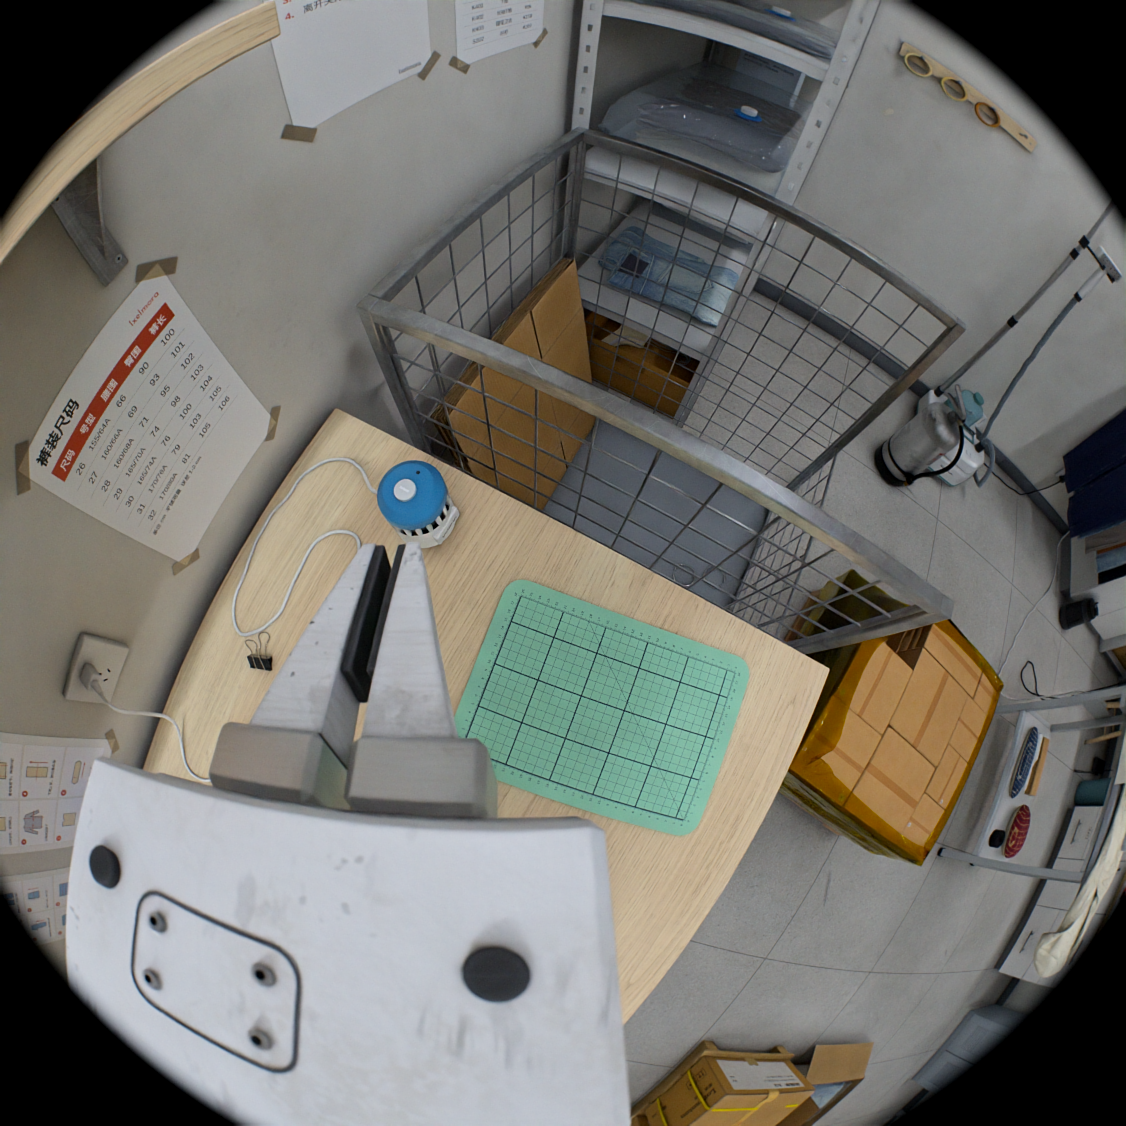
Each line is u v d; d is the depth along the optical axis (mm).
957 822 1307
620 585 576
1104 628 1403
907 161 923
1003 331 1142
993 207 819
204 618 533
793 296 1804
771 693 550
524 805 503
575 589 572
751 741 534
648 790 511
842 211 1293
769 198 606
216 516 508
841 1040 1008
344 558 566
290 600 548
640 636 558
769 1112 649
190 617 525
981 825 1296
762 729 538
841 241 597
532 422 1105
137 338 279
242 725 64
